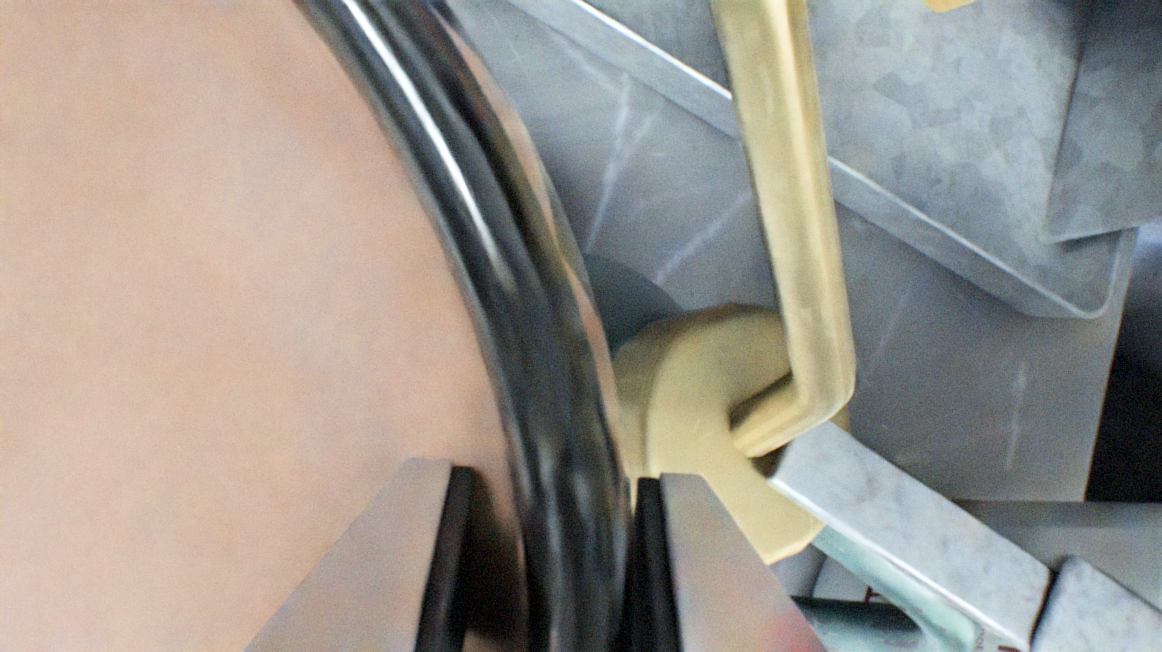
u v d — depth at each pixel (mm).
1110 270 422
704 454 227
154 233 137
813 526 237
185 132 129
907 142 417
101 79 131
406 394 125
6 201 142
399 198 112
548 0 337
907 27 423
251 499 141
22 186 141
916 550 230
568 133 359
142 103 130
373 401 128
